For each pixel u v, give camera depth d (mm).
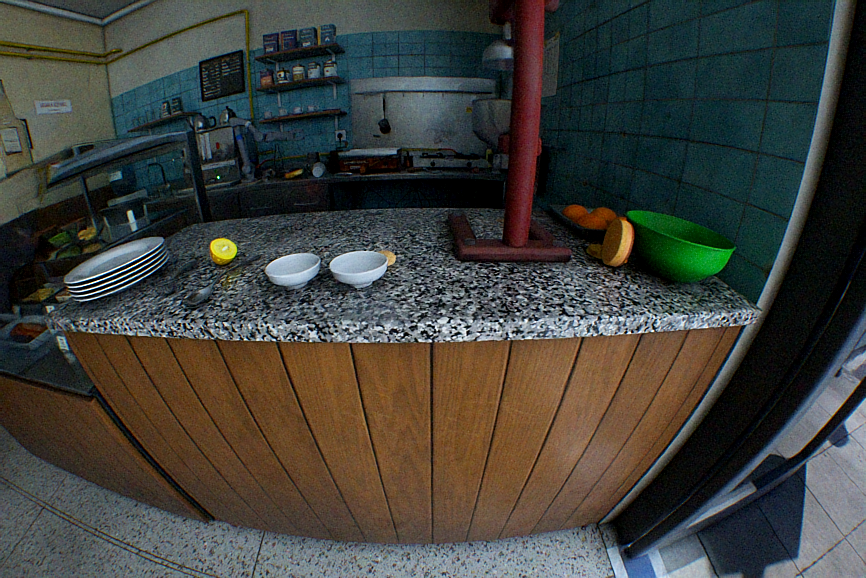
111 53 1521
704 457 539
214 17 1565
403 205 2572
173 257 532
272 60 1794
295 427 459
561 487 611
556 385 426
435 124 2237
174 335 336
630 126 730
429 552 828
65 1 872
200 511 720
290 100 2062
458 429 467
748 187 392
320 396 421
